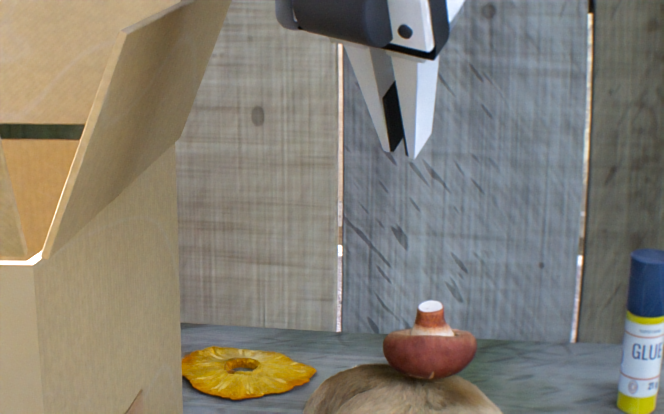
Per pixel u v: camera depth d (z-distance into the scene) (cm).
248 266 90.3
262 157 87.7
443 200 85.2
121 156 54.6
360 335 88.1
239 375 80.9
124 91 49.3
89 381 56.2
